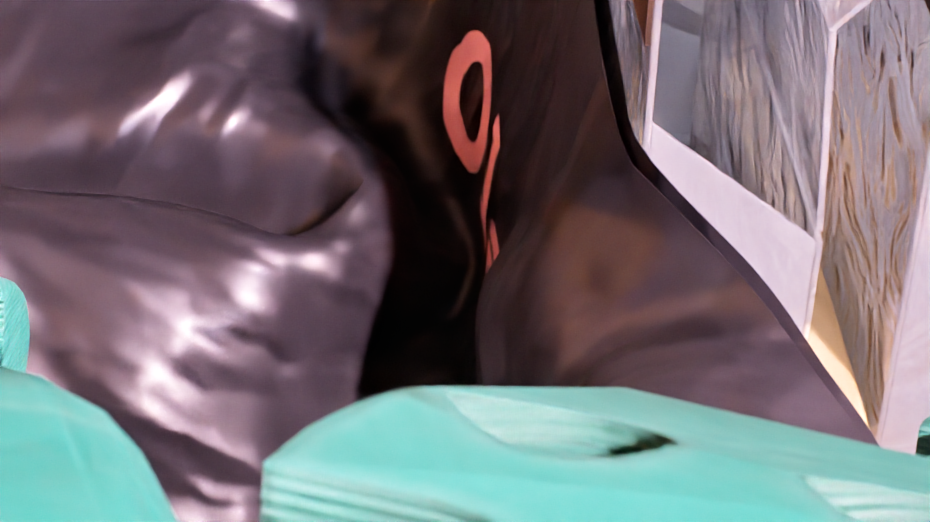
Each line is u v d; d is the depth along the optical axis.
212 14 0.555
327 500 0.062
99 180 0.535
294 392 0.508
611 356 0.419
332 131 0.528
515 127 0.500
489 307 0.469
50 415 0.064
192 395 0.500
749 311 0.407
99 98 0.534
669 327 0.414
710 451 0.066
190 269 0.500
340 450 0.064
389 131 0.554
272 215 0.532
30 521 0.057
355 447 0.064
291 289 0.502
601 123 0.428
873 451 0.076
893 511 0.066
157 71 0.537
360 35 0.558
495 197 0.509
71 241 0.502
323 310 0.506
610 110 0.424
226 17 0.556
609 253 0.428
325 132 0.526
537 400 0.071
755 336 0.404
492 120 0.520
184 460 0.504
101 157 0.533
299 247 0.503
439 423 0.066
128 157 0.533
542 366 0.441
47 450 0.062
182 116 0.532
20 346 0.142
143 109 0.533
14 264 0.501
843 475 0.067
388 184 0.521
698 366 0.403
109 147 0.533
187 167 0.534
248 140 0.529
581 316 0.433
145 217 0.506
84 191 0.535
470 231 0.542
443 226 0.542
